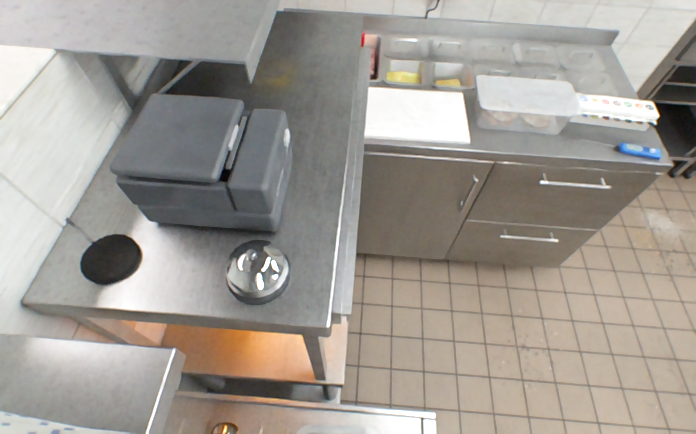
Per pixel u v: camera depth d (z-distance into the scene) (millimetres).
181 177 424
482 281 1942
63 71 512
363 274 1947
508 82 1399
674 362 1742
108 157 589
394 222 1612
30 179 474
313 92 688
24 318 481
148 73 709
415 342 1761
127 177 442
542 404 1629
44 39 503
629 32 1538
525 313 1853
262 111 499
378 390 1643
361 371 1684
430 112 1290
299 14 833
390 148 1236
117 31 517
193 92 680
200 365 805
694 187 2330
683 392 1671
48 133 496
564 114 1324
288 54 750
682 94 2080
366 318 1819
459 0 1483
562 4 1467
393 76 1492
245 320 454
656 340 1796
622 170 1248
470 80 1426
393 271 1960
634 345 1780
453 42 1487
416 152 1242
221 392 1104
